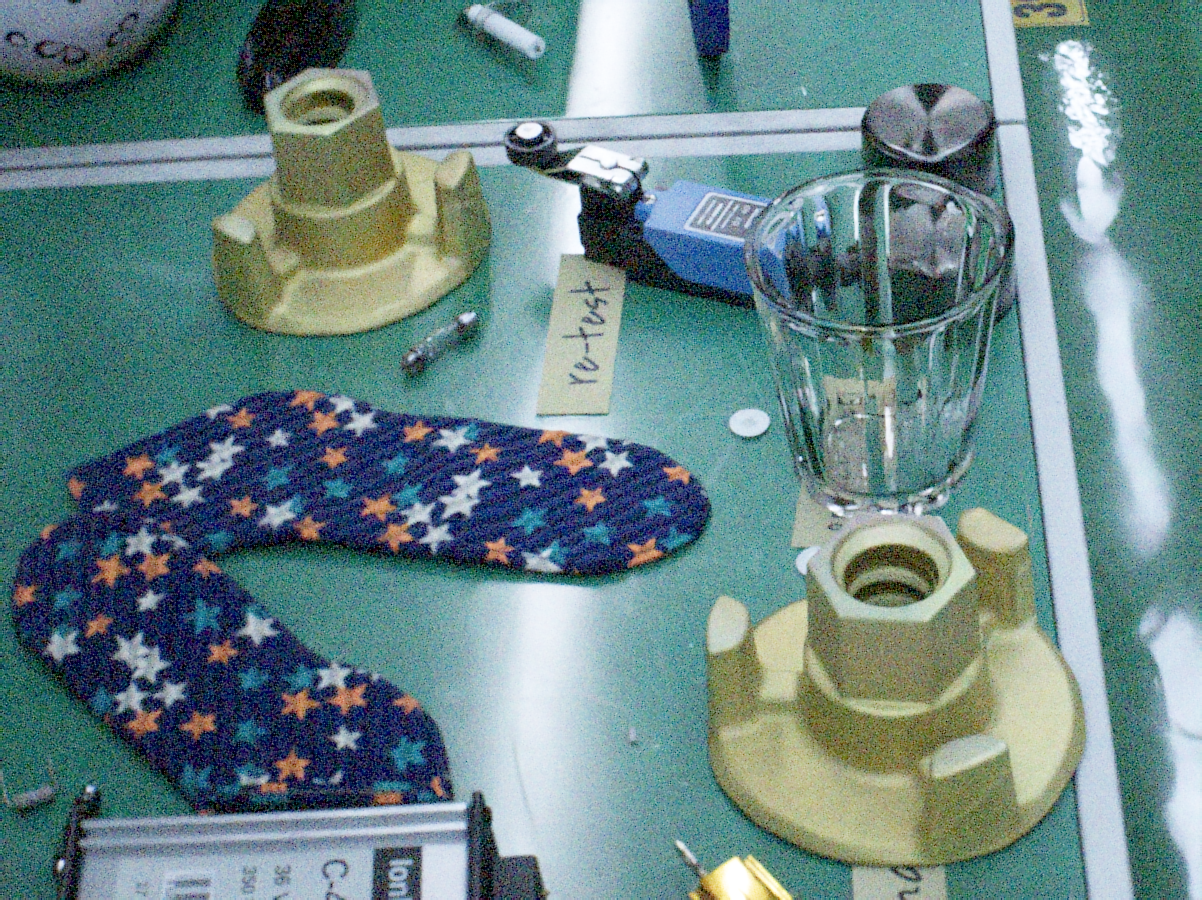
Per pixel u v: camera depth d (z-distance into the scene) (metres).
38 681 0.596
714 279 0.727
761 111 0.820
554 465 0.663
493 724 0.591
